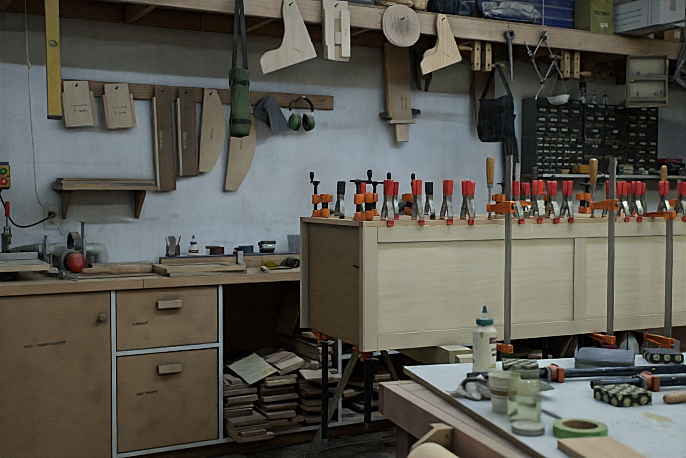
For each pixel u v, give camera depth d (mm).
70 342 3740
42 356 3688
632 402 2166
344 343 4666
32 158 4280
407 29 4540
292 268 4412
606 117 5945
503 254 3301
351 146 5136
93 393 3797
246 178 4825
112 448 3846
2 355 3611
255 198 4856
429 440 2026
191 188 4675
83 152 4396
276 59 4196
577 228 3435
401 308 3126
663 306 3650
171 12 4542
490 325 2486
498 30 4860
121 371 3855
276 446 4298
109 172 4462
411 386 2463
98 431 3815
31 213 4289
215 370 4068
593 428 1921
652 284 3620
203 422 4051
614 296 3537
